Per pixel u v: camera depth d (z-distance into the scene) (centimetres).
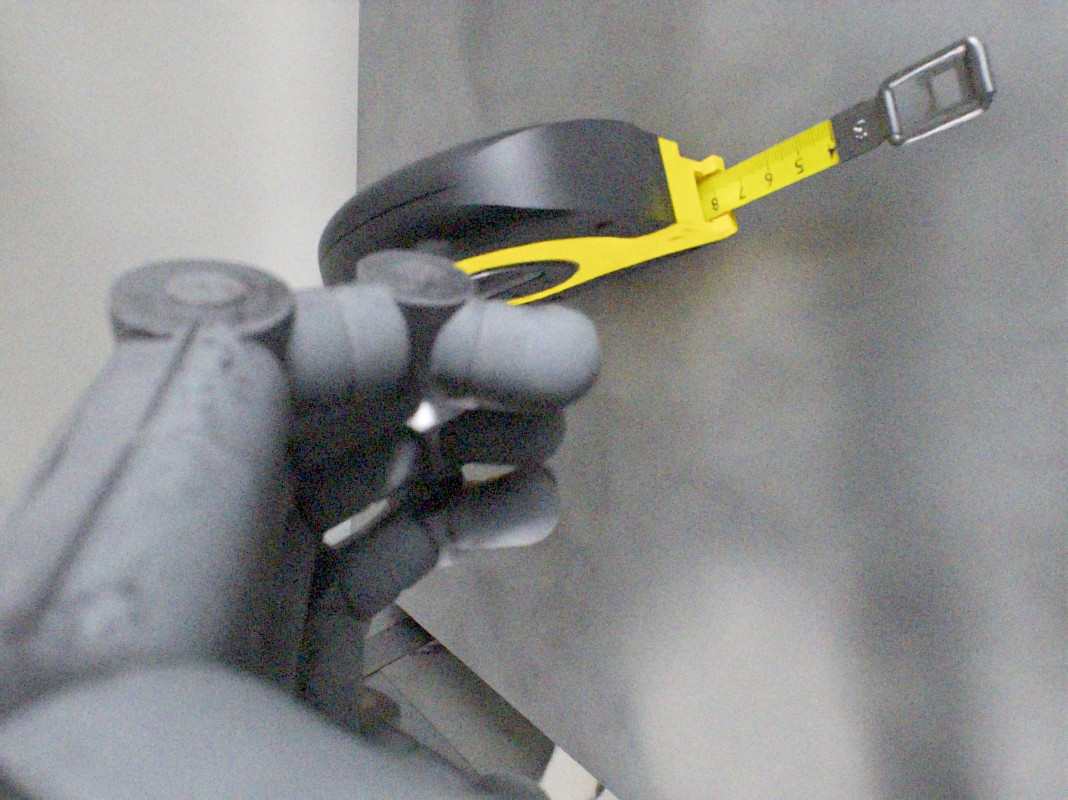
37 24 26.8
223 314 5.6
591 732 30.2
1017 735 17.7
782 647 22.5
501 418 11.1
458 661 63.4
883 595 19.7
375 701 12.3
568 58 25.2
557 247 17.3
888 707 20.2
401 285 7.1
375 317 6.7
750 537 22.7
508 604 33.3
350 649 10.4
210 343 5.1
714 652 24.5
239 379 5.0
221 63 32.4
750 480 22.4
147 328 5.2
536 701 32.9
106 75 29.1
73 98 28.4
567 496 29.0
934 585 18.7
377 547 11.5
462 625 36.7
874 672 20.3
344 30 36.6
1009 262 16.3
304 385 6.2
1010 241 16.2
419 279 7.2
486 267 17.8
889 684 20.0
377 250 15.6
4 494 30.7
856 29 17.9
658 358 24.3
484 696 68.9
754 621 23.1
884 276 18.4
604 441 26.9
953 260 17.1
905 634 19.5
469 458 11.6
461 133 30.4
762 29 19.8
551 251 17.6
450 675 63.0
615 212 15.3
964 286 17.0
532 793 9.8
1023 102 15.6
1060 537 16.4
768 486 21.9
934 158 17.1
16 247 28.4
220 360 5.0
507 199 14.4
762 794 24.0
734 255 21.5
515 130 14.6
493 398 7.8
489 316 7.3
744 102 20.5
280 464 5.2
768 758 23.6
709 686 25.0
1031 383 16.3
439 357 7.3
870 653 20.3
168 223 32.7
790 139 18.2
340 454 10.3
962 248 16.9
